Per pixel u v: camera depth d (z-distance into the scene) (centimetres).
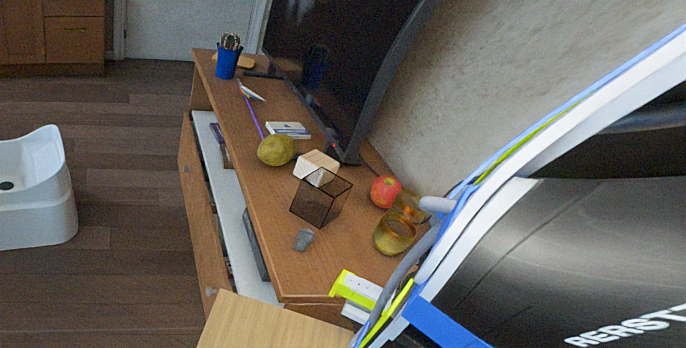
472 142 73.7
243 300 63.4
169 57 261.9
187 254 150.5
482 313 13.6
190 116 161.0
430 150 83.2
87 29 216.6
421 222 78.4
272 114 110.1
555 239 12.3
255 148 97.9
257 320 61.1
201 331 129.2
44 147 147.4
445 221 17.9
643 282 11.8
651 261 11.8
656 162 21.7
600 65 63.6
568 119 14.1
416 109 86.7
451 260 13.7
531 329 12.9
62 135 197.3
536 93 67.4
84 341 124.8
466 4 80.3
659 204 12.2
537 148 14.0
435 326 16.2
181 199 170.5
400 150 93.4
